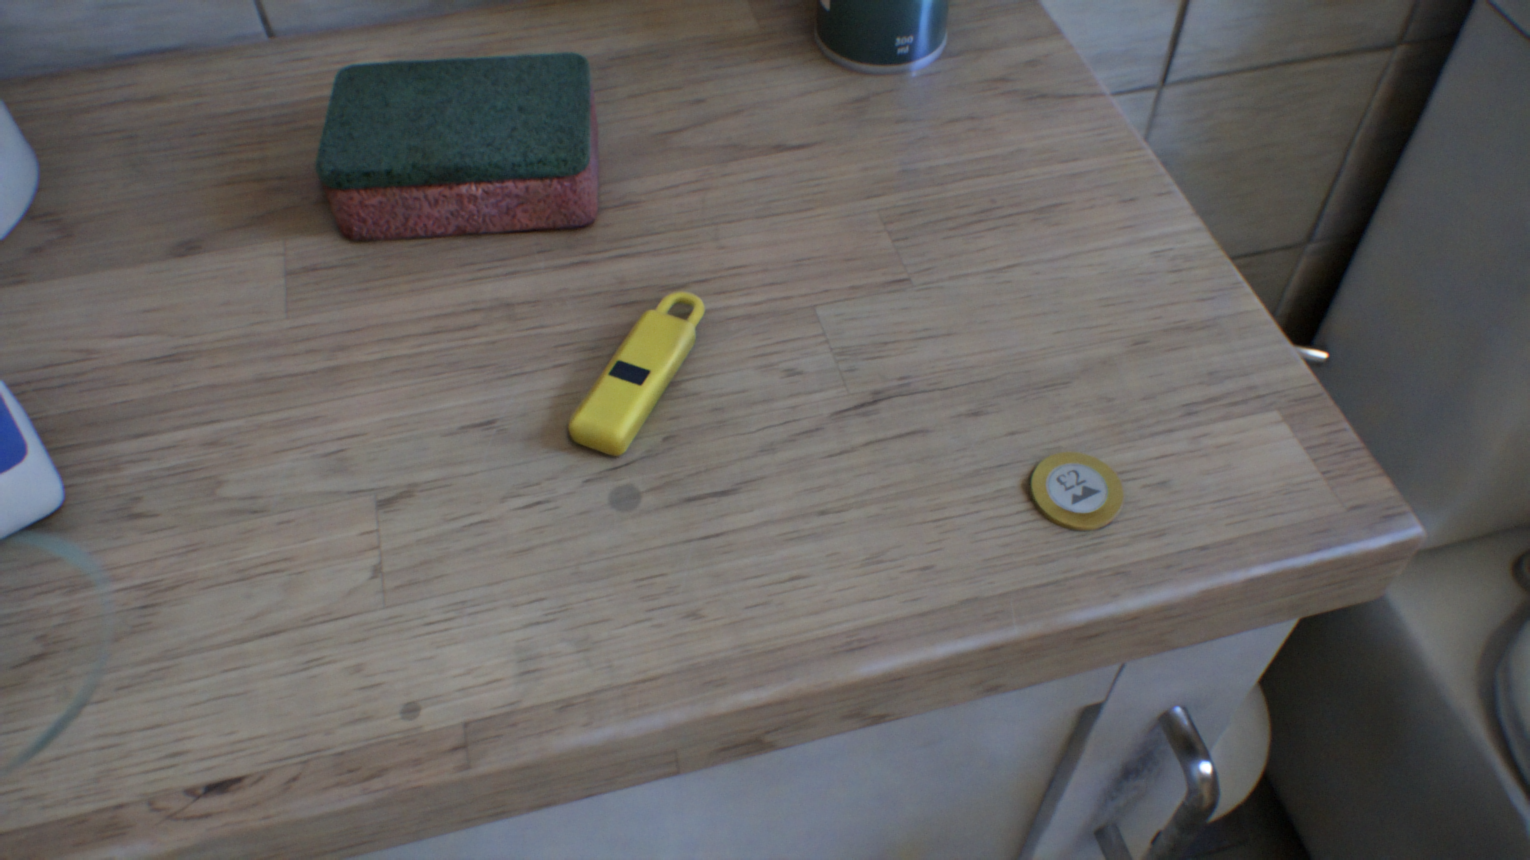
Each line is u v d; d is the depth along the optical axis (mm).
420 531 362
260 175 464
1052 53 510
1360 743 974
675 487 372
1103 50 650
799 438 383
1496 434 722
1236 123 718
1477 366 701
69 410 392
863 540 359
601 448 375
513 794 333
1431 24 697
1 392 362
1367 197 802
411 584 351
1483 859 814
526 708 326
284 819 310
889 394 394
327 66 507
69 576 353
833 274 429
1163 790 547
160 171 466
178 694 330
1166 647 372
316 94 495
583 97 440
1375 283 771
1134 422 386
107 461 379
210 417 390
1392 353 770
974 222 445
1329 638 958
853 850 524
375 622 343
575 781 336
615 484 372
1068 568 353
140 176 464
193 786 313
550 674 333
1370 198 804
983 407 391
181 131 481
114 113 488
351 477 375
